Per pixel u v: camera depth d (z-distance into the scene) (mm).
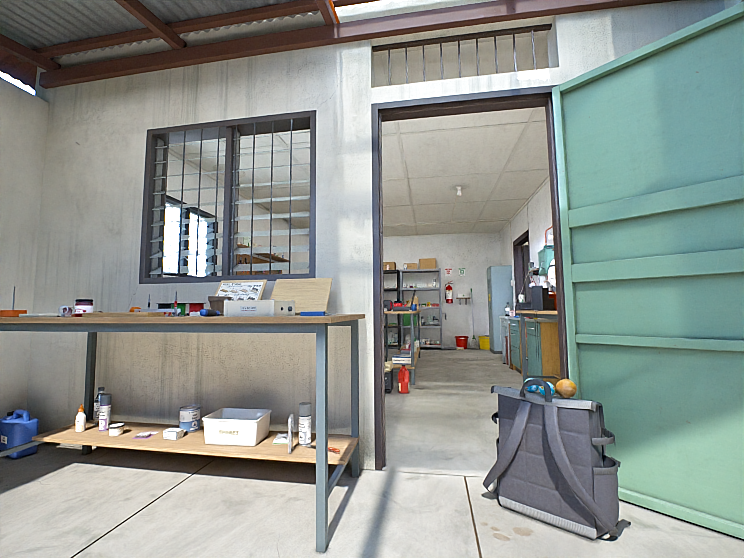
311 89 2176
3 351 2220
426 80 2659
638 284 1581
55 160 2475
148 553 1249
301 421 1755
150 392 2190
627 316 1607
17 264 2313
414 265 7922
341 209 2076
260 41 2210
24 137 2365
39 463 1991
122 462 2016
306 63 2197
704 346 1375
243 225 5235
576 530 1326
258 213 5708
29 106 2397
